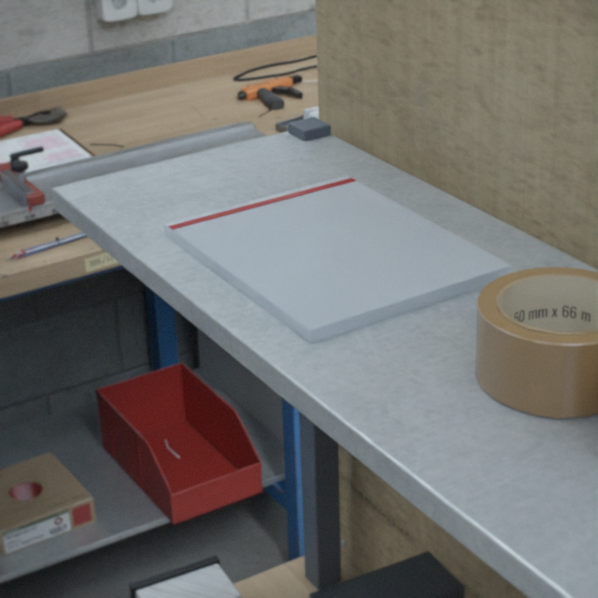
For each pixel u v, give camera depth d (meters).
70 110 2.977
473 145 1.119
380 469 0.780
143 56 3.082
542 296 0.865
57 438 3.054
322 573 1.446
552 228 1.055
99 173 2.507
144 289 3.290
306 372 0.860
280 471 2.909
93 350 3.269
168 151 2.601
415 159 1.197
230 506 3.147
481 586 1.269
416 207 1.098
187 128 2.840
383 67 1.206
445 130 1.148
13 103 2.916
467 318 0.919
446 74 1.127
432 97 1.153
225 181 1.163
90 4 2.971
